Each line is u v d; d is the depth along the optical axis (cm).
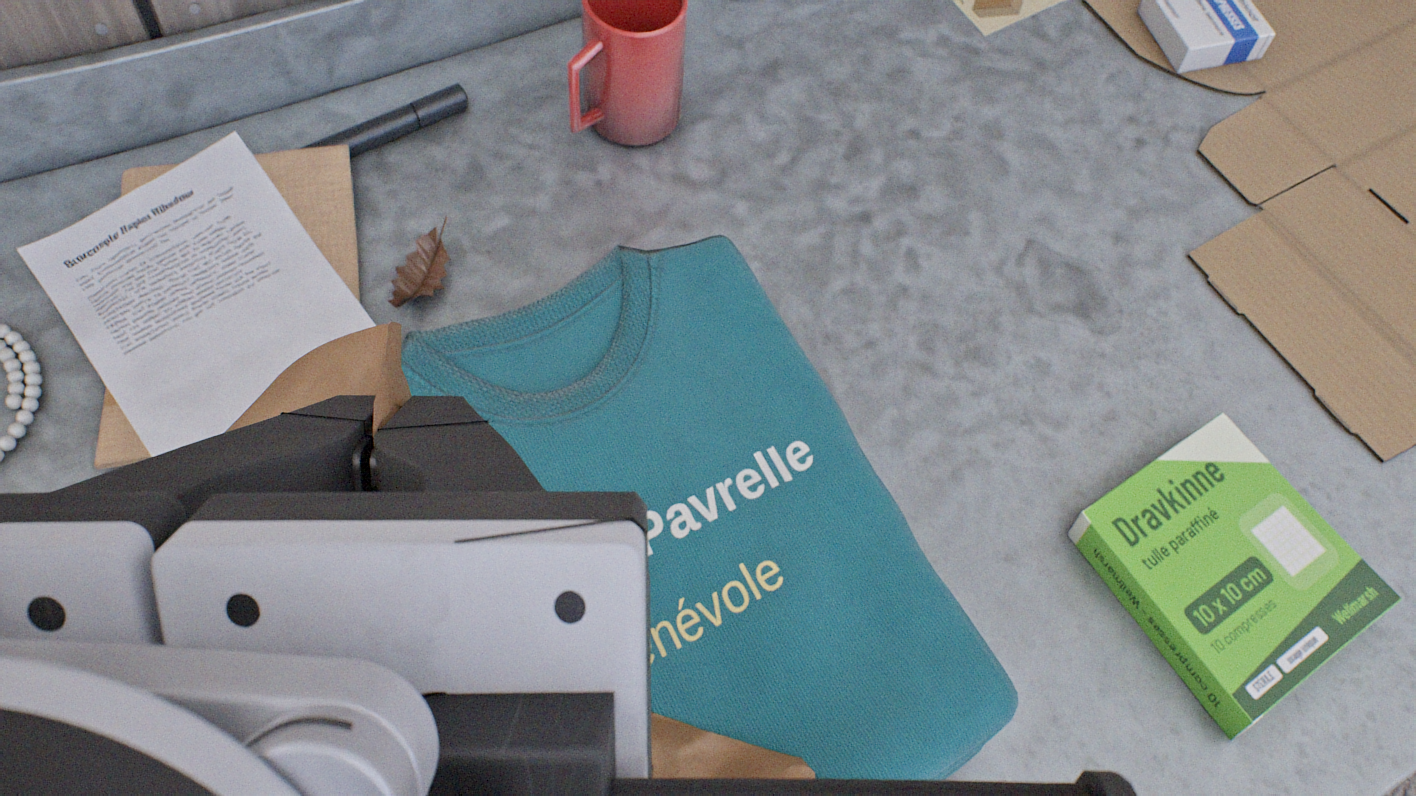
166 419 63.8
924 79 88.4
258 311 69.0
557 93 83.2
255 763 7.0
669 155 81.0
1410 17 97.2
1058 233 80.6
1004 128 86.2
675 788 9.3
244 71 76.2
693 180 79.9
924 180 82.3
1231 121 88.5
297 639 9.3
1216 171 85.6
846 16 91.7
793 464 60.5
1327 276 80.3
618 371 63.0
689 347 64.6
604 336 65.0
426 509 9.7
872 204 80.4
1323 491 70.6
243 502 9.8
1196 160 86.2
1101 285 78.3
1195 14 91.7
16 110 70.6
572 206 77.3
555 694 9.5
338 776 7.1
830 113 85.2
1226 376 74.9
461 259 73.7
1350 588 64.0
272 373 66.4
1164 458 67.6
